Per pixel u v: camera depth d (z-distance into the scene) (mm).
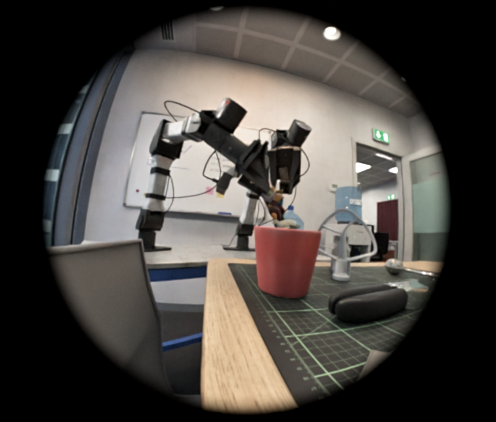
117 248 217
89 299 161
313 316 187
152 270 447
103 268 190
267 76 2049
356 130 2240
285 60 1939
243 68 1996
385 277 387
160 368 268
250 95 1976
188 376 837
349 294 189
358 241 1636
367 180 5928
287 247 234
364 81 2042
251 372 103
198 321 1469
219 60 1946
